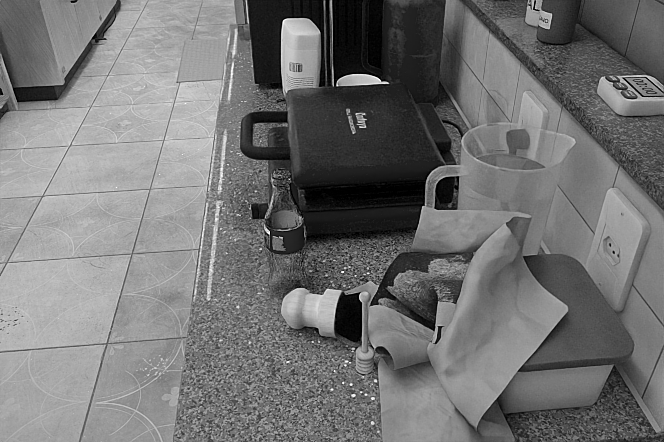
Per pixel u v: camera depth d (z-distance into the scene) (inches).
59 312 81.46
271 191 35.38
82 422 67.11
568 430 24.09
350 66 51.30
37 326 79.39
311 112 37.38
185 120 128.45
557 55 33.52
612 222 25.79
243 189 39.14
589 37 35.80
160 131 124.46
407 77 45.99
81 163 114.30
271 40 49.45
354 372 26.69
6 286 86.00
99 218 99.38
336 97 39.12
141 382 71.51
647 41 31.87
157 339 77.18
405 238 34.55
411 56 45.03
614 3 34.73
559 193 31.36
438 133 35.30
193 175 109.91
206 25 180.63
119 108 133.95
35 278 87.31
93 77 149.06
